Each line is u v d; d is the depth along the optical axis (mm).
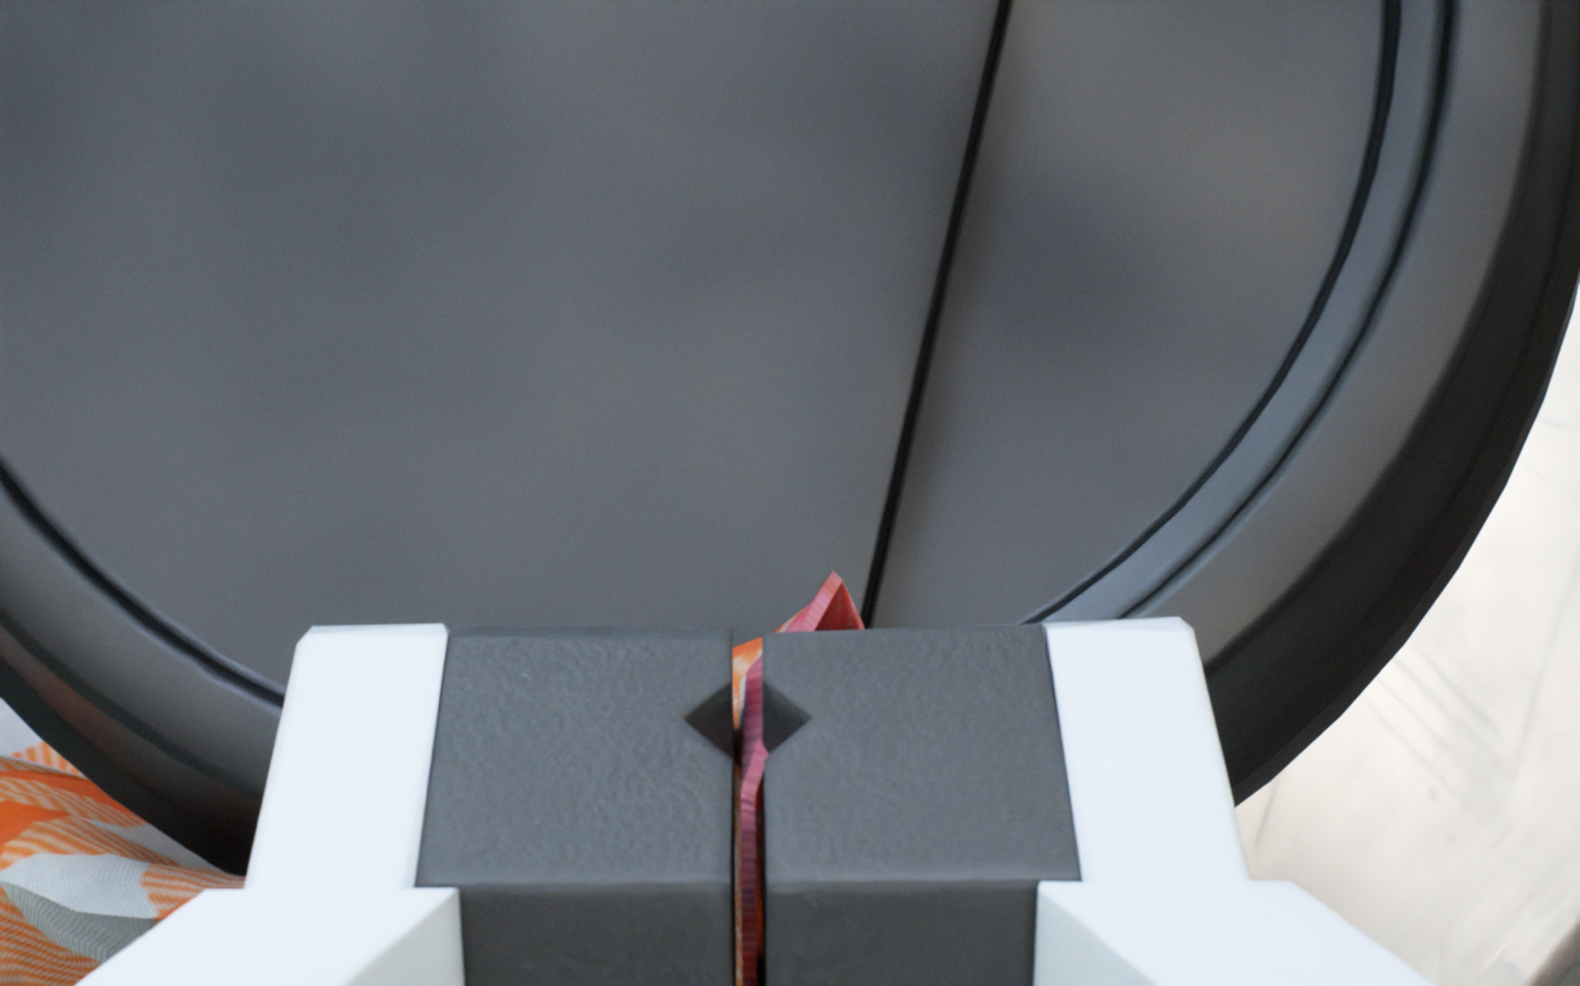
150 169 144
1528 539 270
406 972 96
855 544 141
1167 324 144
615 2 143
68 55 145
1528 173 139
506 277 143
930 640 110
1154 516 143
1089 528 144
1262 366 144
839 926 99
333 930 96
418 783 102
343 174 144
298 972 94
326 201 143
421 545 142
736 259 142
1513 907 267
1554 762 268
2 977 160
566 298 142
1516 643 269
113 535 143
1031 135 145
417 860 99
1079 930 96
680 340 142
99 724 144
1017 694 107
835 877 98
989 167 145
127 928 146
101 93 145
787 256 142
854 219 142
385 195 143
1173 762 103
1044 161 145
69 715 150
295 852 99
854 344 141
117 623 141
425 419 142
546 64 143
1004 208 145
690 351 142
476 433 142
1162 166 145
